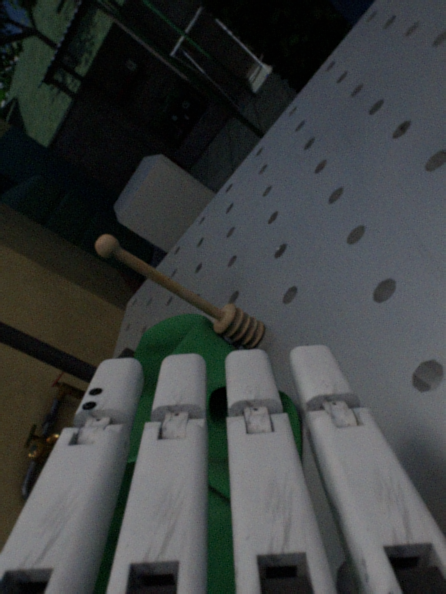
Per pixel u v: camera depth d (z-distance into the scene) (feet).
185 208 6.394
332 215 0.871
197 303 0.818
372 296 0.650
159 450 0.302
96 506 0.264
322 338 0.699
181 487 0.268
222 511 0.581
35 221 11.384
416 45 0.942
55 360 1.382
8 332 1.324
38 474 3.616
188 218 6.451
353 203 0.828
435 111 0.756
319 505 0.536
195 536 0.236
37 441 3.488
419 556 0.226
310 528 0.235
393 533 0.227
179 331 0.909
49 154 18.094
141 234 6.341
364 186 0.826
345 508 0.251
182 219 6.432
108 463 0.299
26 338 1.349
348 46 1.305
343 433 0.306
